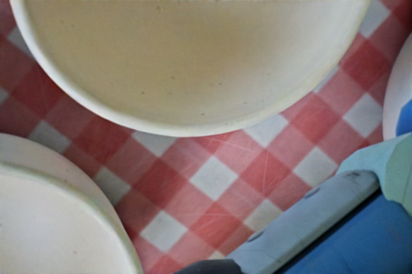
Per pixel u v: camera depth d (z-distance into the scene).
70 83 0.274
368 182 0.098
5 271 0.351
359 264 0.094
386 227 0.096
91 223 0.333
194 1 0.322
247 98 0.298
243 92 0.302
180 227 0.370
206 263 0.094
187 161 0.360
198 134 0.289
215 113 0.294
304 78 0.290
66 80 0.274
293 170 0.370
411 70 0.308
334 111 0.364
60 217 0.341
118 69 0.304
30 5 0.270
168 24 0.321
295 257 0.093
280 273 0.092
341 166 0.110
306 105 0.361
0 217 0.342
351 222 0.095
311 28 0.303
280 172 0.369
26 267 0.351
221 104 0.299
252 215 0.374
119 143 0.352
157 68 0.313
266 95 0.295
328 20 0.297
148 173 0.359
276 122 0.361
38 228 0.345
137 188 0.360
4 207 0.341
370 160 0.103
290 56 0.304
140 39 0.317
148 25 0.319
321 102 0.361
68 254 0.347
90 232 0.337
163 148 0.356
